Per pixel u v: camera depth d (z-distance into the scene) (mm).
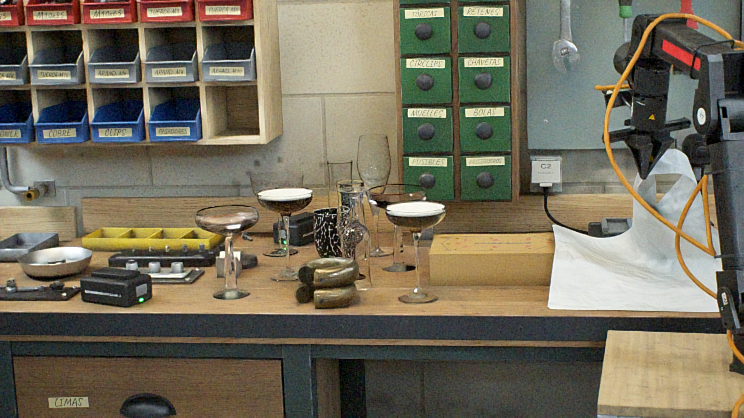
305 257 2458
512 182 2424
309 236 2576
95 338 2122
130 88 2695
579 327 1994
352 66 2620
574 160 2594
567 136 2556
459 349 2080
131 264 2321
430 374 2733
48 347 2187
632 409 1626
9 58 2686
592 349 2047
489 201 2438
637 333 1935
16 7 2497
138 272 2167
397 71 2412
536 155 2587
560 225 2527
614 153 2579
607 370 1766
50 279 2347
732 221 1727
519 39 2560
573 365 2683
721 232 1755
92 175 2752
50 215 2764
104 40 2607
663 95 1991
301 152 2674
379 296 2149
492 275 2190
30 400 2207
